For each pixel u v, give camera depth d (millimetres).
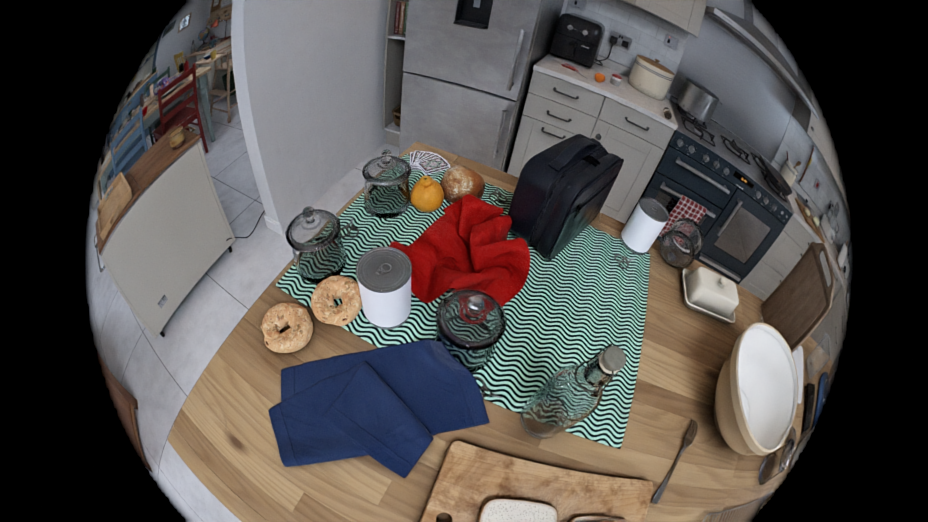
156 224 1004
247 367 456
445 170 832
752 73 1300
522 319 595
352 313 531
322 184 1975
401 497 382
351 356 505
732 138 1702
